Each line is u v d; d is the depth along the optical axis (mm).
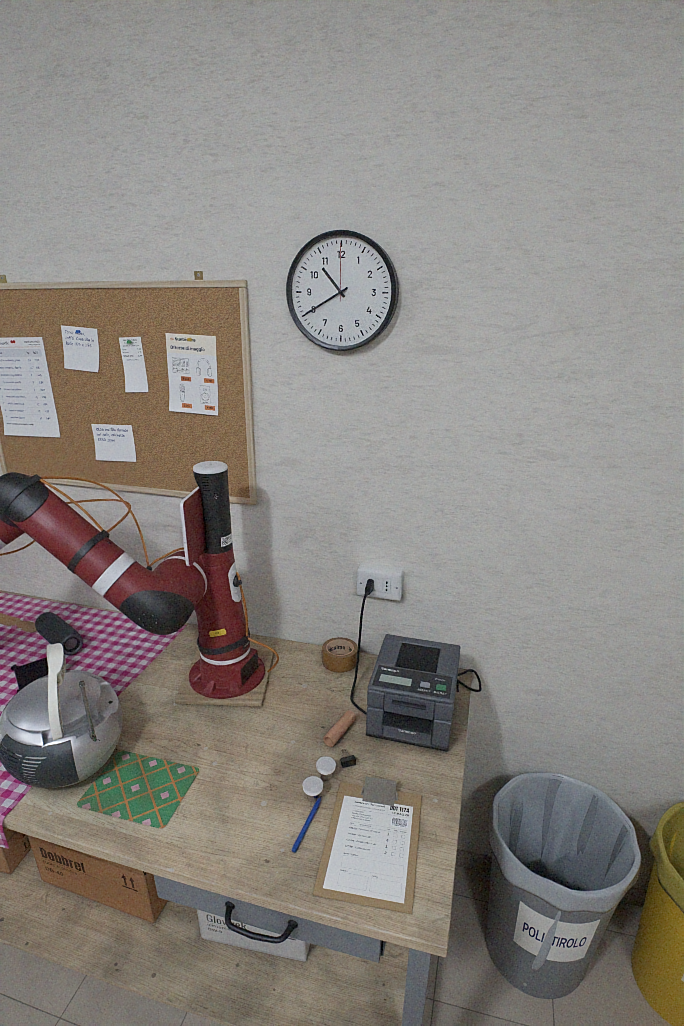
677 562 1367
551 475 1373
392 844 1087
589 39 1054
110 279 1492
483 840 1853
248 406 1499
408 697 1281
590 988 1558
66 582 1931
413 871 1035
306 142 1251
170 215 1389
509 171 1170
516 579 1494
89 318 1536
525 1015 1498
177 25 1231
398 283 1309
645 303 1191
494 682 1624
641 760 1589
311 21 1163
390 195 1246
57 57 1321
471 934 1705
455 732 1377
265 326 1428
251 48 1211
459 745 1337
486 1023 1481
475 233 1229
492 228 1217
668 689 1491
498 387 1333
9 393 1695
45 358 1617
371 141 1217
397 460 1463
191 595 1309
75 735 1169
